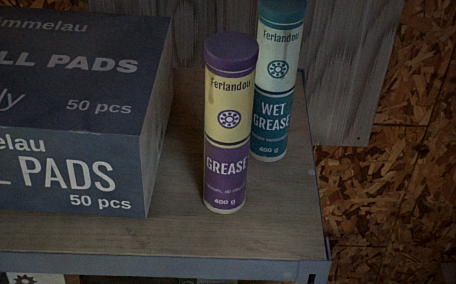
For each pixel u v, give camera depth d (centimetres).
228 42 63.8
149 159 75.1
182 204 78.2
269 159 84.5
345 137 127.9
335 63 115.4
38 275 91.9
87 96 71.7
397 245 153.7
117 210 75.3
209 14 108.6
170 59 88.8
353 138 128.1
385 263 158.7
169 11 108.3
